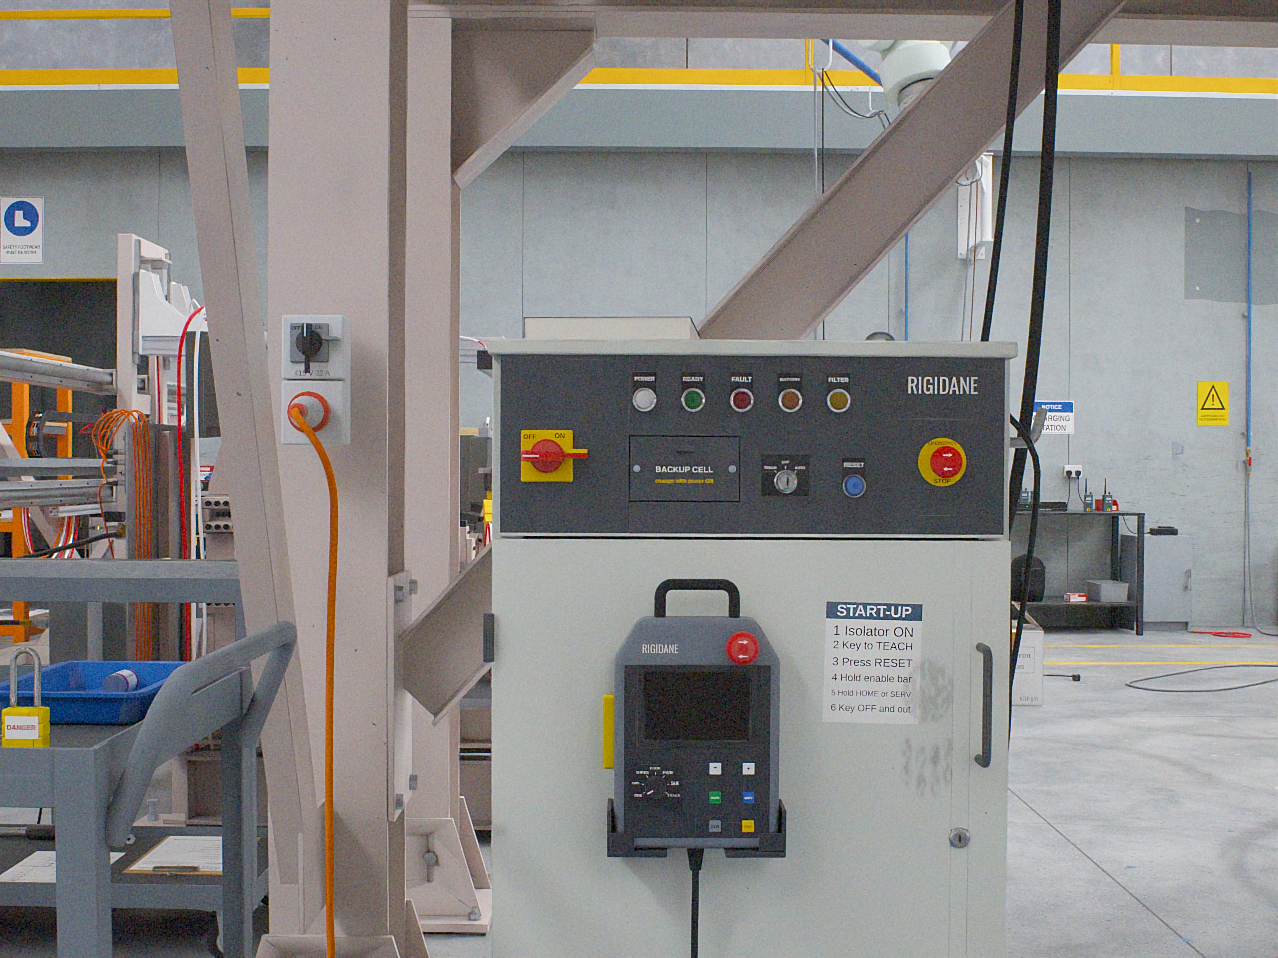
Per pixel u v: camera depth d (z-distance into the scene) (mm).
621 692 1765
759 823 1767
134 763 1234
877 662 1823
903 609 1822
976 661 1825
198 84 1817
